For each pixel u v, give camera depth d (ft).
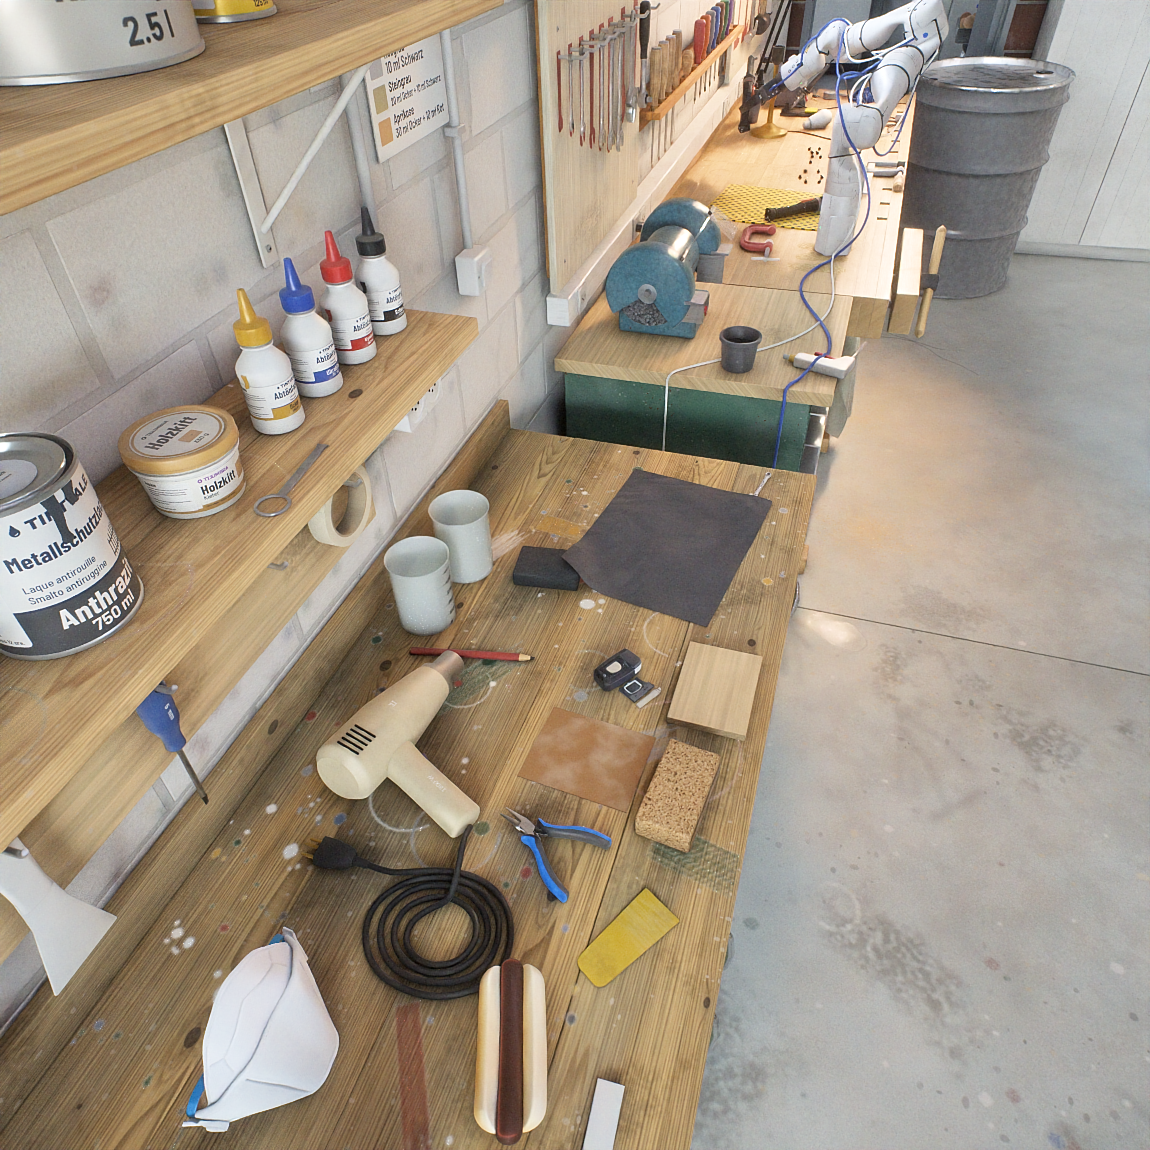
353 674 3.787
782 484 4.800
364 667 3.818
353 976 2.785
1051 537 8.779
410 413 3.854
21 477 1.786
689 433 5.952
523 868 3.054
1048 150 13.273
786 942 5.672
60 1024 2.631
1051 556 8.555
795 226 7.648
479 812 3.165
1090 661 7.486
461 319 3.192
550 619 4.020
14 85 1.462
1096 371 11.343
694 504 4.670
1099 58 12.416
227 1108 2.326
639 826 3.097
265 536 2.220
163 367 2.592
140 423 2.281
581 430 6.227
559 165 5.169
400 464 4.163
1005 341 12.071
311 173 3.098
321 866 3.045
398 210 3.713
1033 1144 4.811
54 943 2.432
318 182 3.146
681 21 7.767
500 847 3.119
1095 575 8.326
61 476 1.771
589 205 5.867
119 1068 2.606
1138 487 9.384
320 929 2.907
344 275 2.762
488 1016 2.545
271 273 2.984
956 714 7.077
